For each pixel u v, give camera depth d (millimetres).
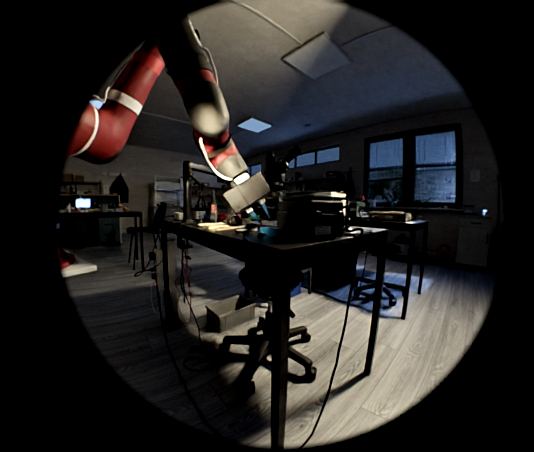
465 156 2808
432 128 3142
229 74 2489
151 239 4563
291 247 432
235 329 1296
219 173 538
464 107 2703
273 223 1036
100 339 993
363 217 1694
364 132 4069
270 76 2545
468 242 2566
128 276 2111
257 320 1420
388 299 1768
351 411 699
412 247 1370
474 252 2504
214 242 637
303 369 958
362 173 4149
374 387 819
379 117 3602
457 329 1195
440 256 2852
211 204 918
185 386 793
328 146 4798
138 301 1565
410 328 1287
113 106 450
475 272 2412
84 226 3688
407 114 3354
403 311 1411
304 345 1153
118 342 1017
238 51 2056
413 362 954
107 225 3592
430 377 815
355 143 4230
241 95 3040
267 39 1877
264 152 6421
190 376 866
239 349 1099
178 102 3181
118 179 5138
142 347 1021
